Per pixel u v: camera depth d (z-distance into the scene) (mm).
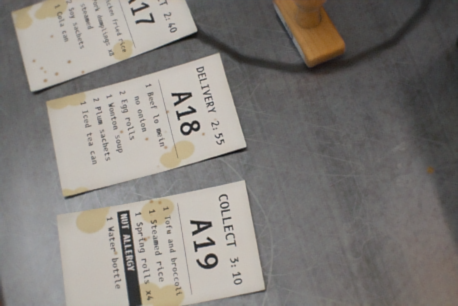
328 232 501
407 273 486
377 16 559
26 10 583
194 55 558
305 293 487
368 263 491
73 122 544
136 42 565
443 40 547
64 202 524
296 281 491
